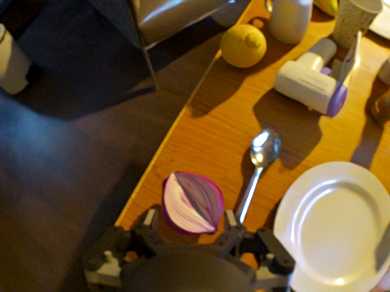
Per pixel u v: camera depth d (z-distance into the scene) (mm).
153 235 179
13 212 1108
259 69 400
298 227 300
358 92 372
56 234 1057
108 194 1111
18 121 1311
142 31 929
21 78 1327
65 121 1272
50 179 1159
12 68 1222
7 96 1402
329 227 297
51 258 1015
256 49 341
